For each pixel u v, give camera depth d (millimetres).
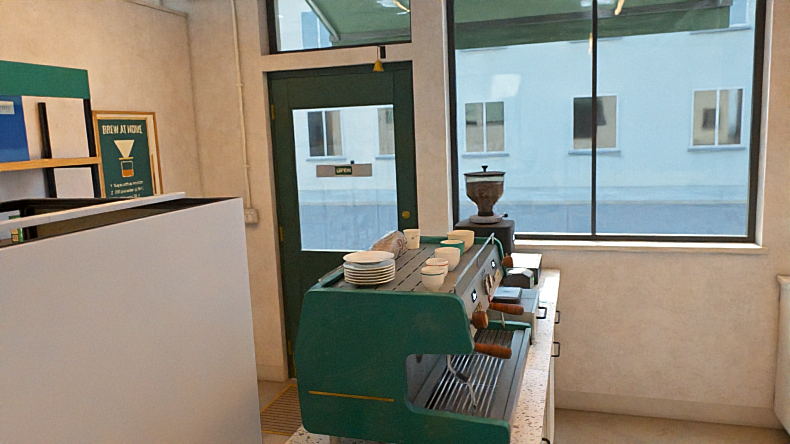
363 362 1453
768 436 3227
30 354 993
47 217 1236
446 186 3646
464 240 1914
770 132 3097
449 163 3689
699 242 3370
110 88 3341
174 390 1344
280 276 4142
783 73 3040
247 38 3885
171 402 1334
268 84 3956
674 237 3422
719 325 3311
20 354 976
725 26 4428
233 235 1568
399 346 1418
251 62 3903
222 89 3995
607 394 3551
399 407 1443
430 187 3677
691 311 3343
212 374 1482
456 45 5025
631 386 3503
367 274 1521
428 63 3563
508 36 4891
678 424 3393
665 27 4545
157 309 1289
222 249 1521
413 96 3682
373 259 1598
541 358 2175
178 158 3914
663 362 3429
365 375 1457
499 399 1540
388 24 5052
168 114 3817
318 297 1462
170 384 1331
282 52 3957
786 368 3090
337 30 5208
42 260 1015
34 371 1001
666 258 3339
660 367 3438
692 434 3280
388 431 1462
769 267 3194
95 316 1125
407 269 1731
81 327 1094
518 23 4813
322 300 1460
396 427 1454
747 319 3265
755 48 3168
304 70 3866
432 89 3580
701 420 3416
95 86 3237
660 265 3354
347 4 4803
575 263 3490
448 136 3658
